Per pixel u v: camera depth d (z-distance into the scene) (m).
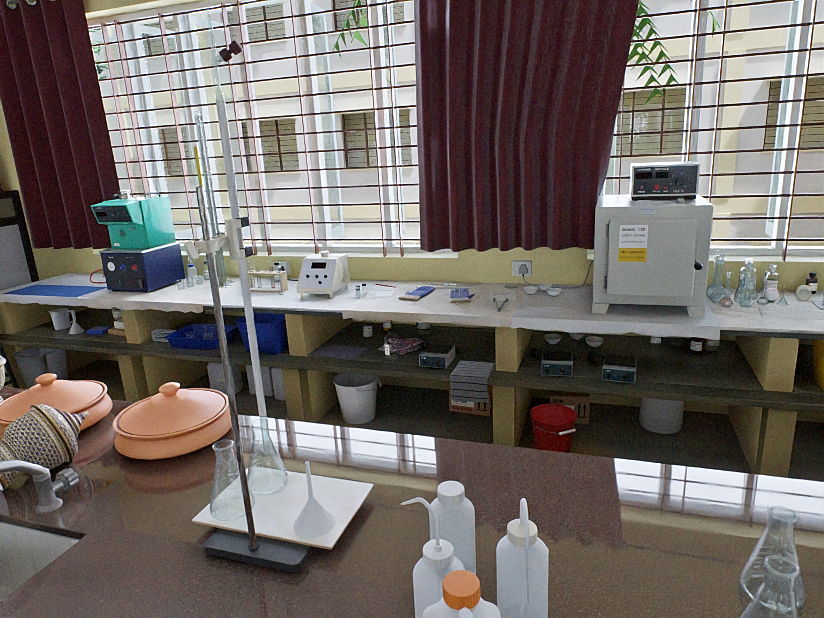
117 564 1.043
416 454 1.355
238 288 3.779
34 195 4.458
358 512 1.153
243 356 3.397
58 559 1.065
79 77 3.955
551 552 1.011
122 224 3.780
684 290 2.603
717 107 2.917
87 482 1.316
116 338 3.880
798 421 3.191
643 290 2.661
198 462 1.375
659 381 2.737
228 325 3.771
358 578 0.976
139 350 3.610
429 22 3.136
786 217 2.963
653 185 2.789
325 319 3.560
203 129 3.708
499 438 2.973
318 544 1.022
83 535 1.139
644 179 2.794
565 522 1.087
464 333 3.577
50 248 4.683
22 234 4.562
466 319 2.923
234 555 1.025
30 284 4.295
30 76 4.167
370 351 3.359
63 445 1.334
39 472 1.191
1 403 1.586
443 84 3.278
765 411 2.554
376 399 3.778
